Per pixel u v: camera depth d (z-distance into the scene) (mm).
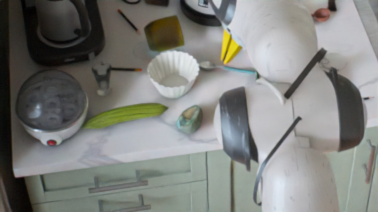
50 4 2150
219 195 2281
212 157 2175
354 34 2362
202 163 2181
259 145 1305
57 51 2211
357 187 2394
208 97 2182
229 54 1931
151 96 2174
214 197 2282
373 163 2338
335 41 2340
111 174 2146
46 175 2096
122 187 2106
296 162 1267
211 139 2092
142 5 2397
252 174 2267
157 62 2193
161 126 2111
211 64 2254
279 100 1319
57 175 2105
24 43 2275
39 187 2107
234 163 2222
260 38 1361
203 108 2157
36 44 2224
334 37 2350
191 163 2172
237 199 2323
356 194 2414
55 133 2006
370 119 2163
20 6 2370
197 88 2201
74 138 2070
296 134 1314
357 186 2391
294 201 1259
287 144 1305
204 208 2304
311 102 1321
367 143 2259
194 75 2185
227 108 1317
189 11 2363
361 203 2448
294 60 1348
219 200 2295
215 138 2095
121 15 2366
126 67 2237
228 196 2292
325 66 2276
